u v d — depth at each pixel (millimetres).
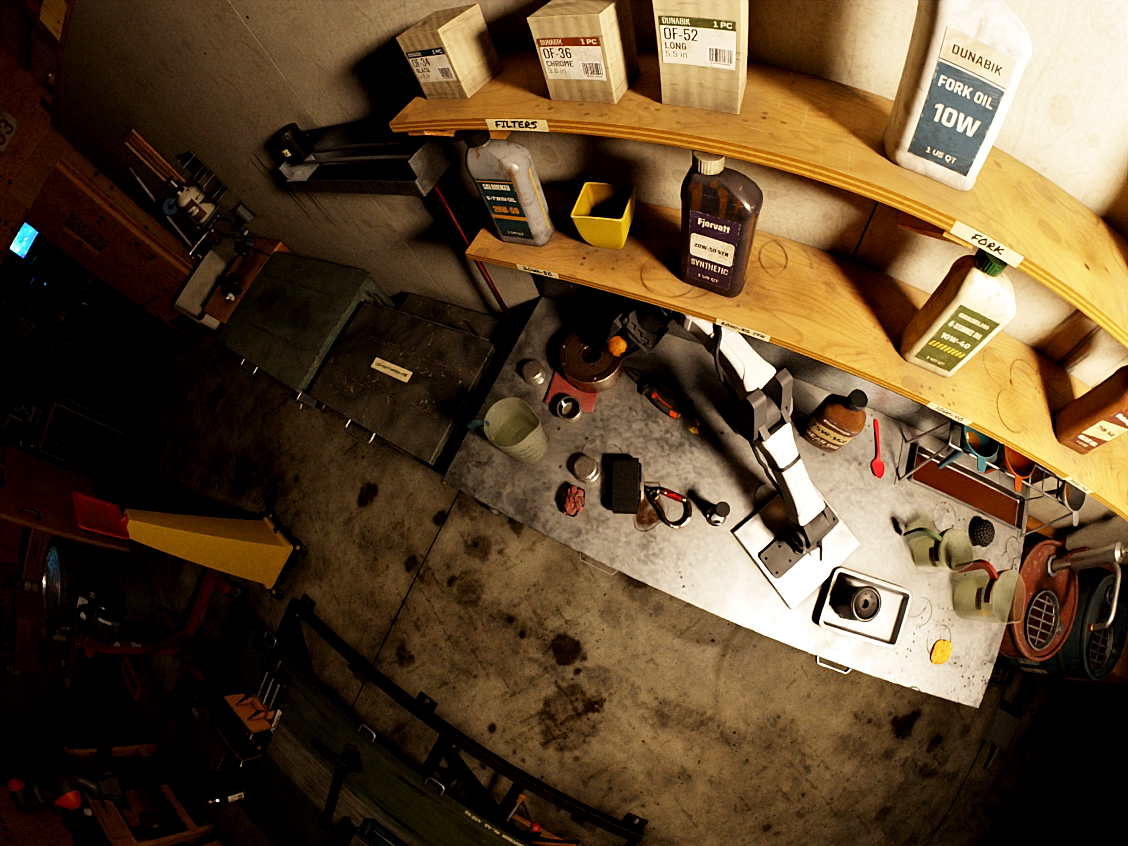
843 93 325
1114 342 253
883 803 990
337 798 1133
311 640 1972
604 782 1409
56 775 767
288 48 617
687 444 971
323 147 890
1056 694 769
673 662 1542
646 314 818
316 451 2399
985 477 688
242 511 2414
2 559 1823
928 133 224
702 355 1038
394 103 716
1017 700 892
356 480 2247
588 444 1035
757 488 890
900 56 255
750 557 843
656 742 1429
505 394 1145
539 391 1122
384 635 1890
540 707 1603
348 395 1290
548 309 1209
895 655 658
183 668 2118
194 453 2772
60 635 2308
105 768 1116
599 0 309
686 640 1562
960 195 247
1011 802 632
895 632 668
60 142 1558
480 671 1723
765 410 629
